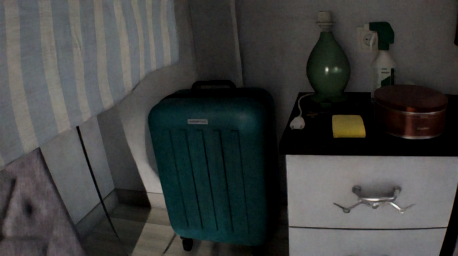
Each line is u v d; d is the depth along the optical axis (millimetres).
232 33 1167
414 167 724
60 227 926
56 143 1265
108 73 314
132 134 1466
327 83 939
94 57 291
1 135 197
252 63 1189
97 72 299
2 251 717
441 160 697
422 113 697
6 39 194
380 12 985
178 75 1292
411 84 927
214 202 1128
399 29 985
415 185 739
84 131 1421
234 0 1051
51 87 239
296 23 1088
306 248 890
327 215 834
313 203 832
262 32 1135
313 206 835
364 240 833
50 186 917
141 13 359
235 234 1154
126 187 1599
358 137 764
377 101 780
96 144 1498
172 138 1081
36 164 879
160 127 1079
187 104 1048
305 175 809
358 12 1009
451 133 725
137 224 1470
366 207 797
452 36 922
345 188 793
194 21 1190
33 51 222
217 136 1026
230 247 1279
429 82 1014
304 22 1079
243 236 1147
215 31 1183
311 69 952
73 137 1357
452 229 824
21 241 788
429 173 717
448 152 674
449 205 729
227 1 1127
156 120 1077
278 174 1211
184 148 1078
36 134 228
